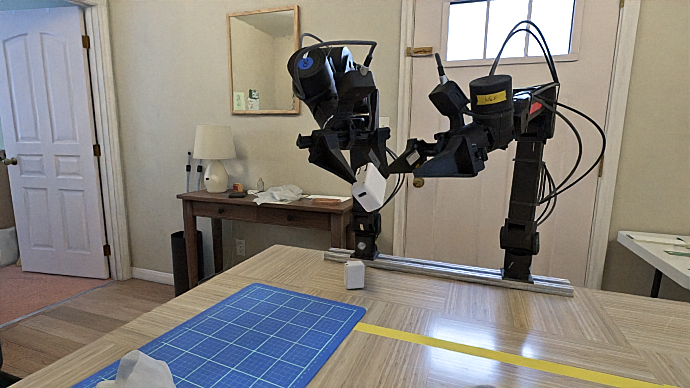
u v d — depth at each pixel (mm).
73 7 2456
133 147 2647
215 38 2270
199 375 524
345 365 556
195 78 2368
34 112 2658
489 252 1898
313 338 623
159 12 2387
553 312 734
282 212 1920
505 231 826
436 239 1989
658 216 1621
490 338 636
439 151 543
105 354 576
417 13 1842
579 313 731
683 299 1636
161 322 675
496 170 1826
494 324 684
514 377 534
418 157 596
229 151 2151
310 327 658
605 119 1642
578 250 1753
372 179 498
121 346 598
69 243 2786
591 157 1677
